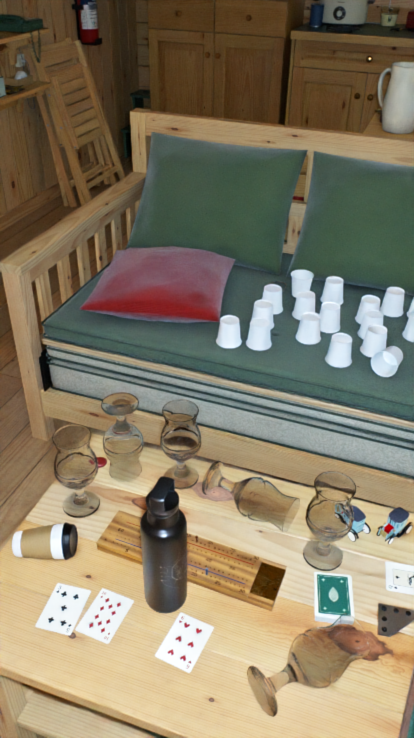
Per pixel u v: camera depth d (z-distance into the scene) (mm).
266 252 2081
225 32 3803
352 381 1614
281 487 1326
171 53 3978
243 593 1092
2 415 2175
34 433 2074
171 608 1068
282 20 3664
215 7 3749
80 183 3623
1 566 1152
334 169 2018
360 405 1606
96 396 1920
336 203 1987
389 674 999
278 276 2088
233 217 2066
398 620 1068
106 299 1799
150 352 1749
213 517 1256
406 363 1685
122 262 1923
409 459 1643
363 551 1194
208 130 2199
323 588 1108
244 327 1820
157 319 1804
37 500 1860
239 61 3866
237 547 1197
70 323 1824
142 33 4414
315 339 1752
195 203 2096
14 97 3031
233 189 2071
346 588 1108
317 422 1697
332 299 1926
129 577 1138
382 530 1198
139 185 2289
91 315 1861
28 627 1054
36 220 3589
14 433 2101
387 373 1638
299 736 920
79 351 1840
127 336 1773
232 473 1358
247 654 1022
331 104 3694
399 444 1637
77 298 1943
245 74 3894
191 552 1161
